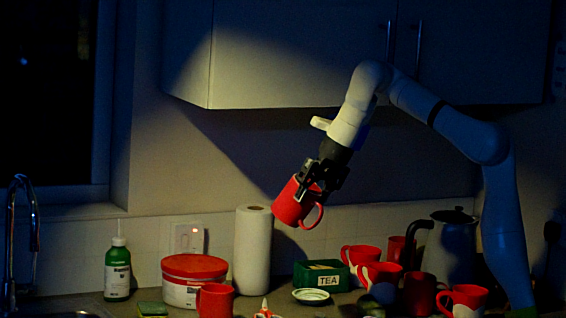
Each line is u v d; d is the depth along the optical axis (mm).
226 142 3425
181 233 3377
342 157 2915
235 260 3385
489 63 3404
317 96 3174
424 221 3447
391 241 3651
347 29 3174
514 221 2681
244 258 3362
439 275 3441
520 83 3468
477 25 3359
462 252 3431
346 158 2923
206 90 3056
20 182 2947
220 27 3009
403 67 3276
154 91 3295
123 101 3326
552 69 3524
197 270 3234
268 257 3380
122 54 3320
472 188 3851
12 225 3072
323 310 3304
